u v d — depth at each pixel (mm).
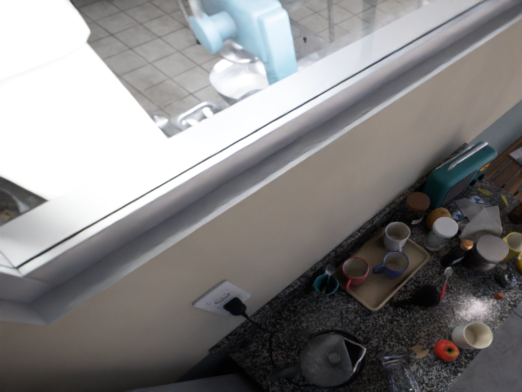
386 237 758
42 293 282
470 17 472
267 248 480
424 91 474
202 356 628
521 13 545
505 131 1297
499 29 519
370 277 794
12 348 265
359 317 753
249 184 353
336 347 506
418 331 751
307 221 514
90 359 358
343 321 746
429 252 842
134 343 402
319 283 734
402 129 519
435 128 635
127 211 288
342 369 494
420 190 885
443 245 791
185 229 324
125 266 302
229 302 502
